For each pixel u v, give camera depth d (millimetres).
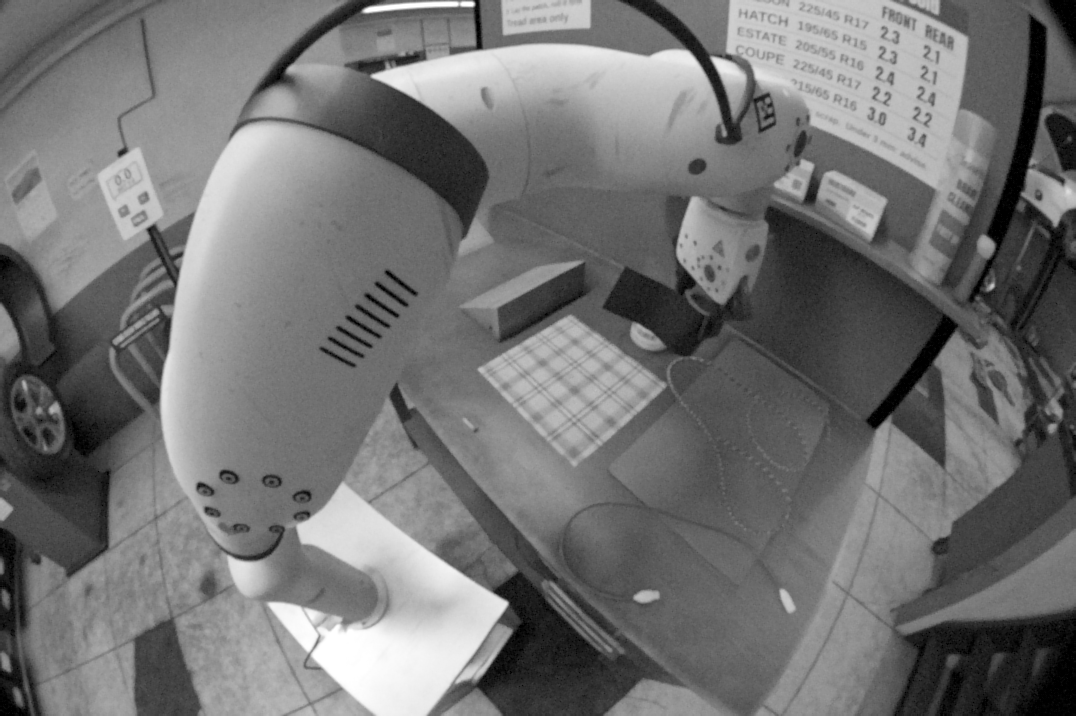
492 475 491
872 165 322
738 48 390
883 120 269
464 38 4705
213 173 65
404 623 453
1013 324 1793
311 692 716
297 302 80
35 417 548
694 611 330
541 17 626
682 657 289
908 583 721
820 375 554
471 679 752
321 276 80
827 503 397
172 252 1346
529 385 606
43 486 534
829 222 355
